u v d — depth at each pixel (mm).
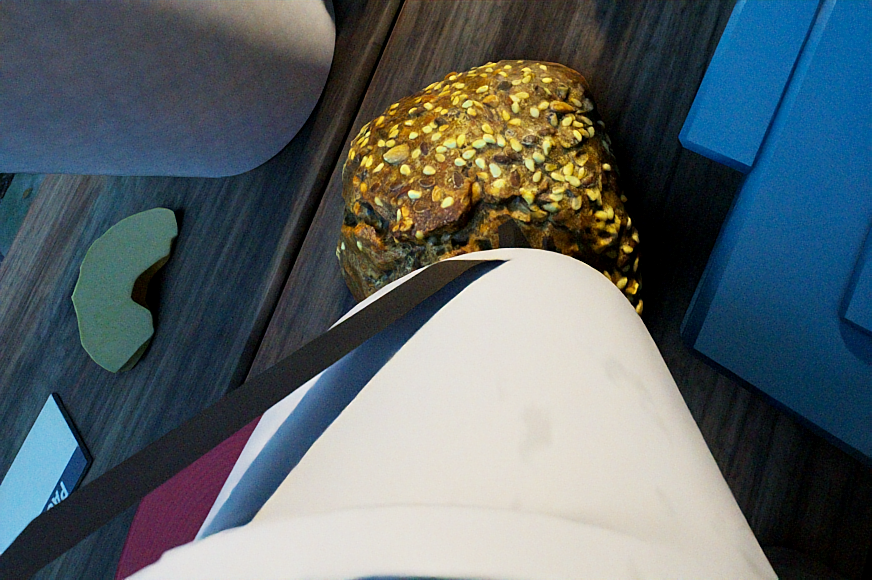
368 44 206
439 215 125
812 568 111
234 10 162
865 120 77
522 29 179
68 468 202
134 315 203
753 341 74
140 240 209
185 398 192
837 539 111
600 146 137
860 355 69
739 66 87
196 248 212
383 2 209
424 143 137
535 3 180
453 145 133
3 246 1695
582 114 140
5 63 112
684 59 154
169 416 192
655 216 144
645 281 140
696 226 139
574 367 51
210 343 194
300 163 202
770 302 75
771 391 72
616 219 128
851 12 82
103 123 139
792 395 71
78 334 225
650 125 152
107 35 127
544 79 144
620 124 156
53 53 119
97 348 194
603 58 164
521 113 136
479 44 185
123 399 204
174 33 143
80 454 202
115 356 197
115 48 130
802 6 86
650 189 147
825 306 72
